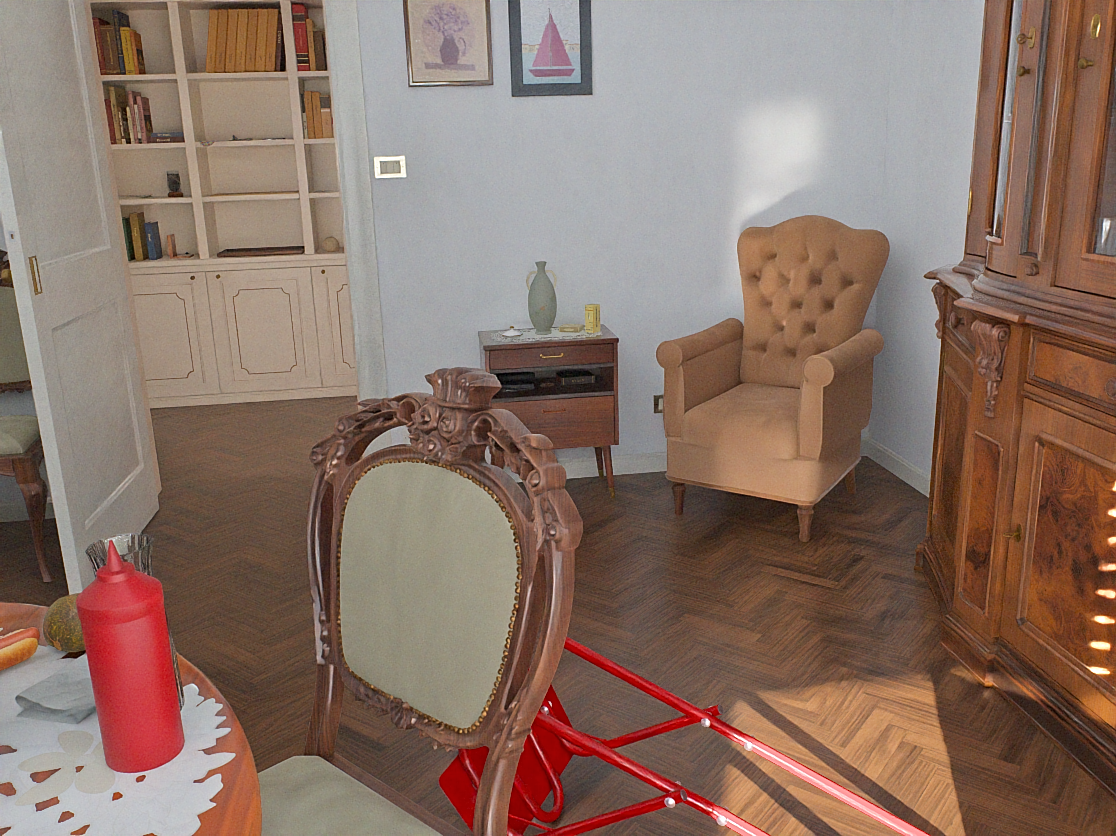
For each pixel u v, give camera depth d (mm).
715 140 3954
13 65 2881
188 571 3412
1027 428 2366
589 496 4014
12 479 3900
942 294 3026
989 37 2774
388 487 1479
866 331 3693
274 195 5439
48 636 1230
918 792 2160
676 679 2640
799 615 2970
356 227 3827
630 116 3880
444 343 4011
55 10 3225
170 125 5558
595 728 2431
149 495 3883
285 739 2424
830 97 3977
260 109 5605
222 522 3853
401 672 1444
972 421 2564
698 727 2422
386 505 1475
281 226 5791
